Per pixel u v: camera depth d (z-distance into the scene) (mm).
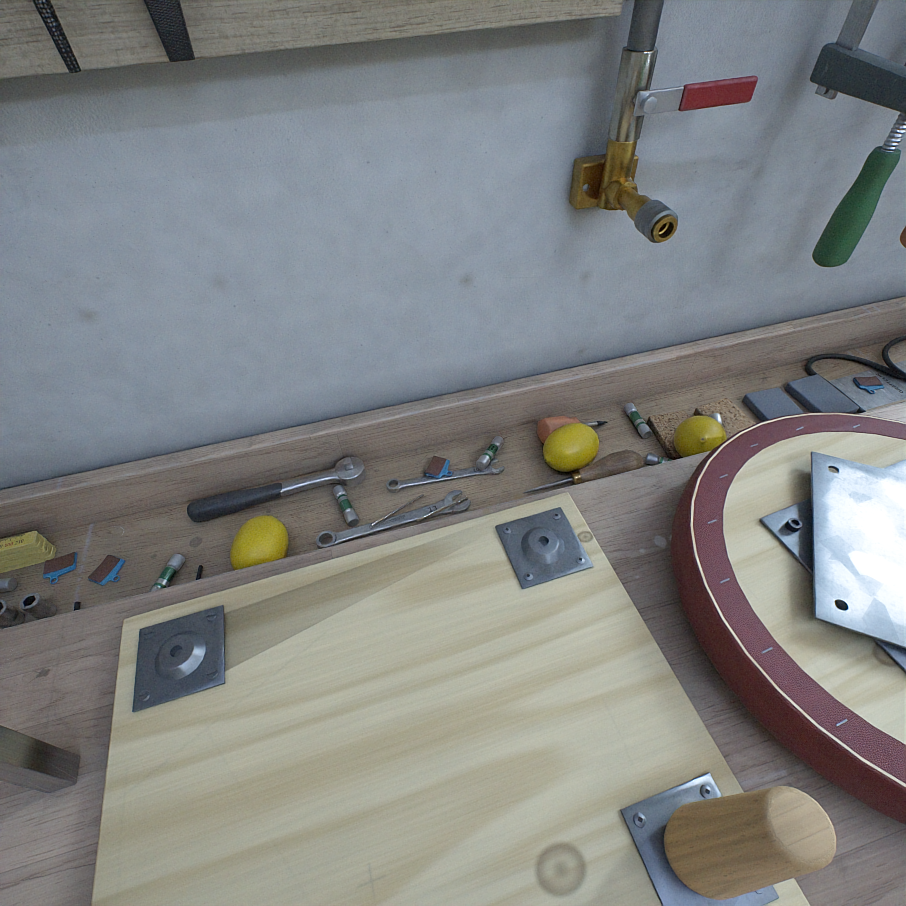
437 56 384
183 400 540
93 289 437
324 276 484
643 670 383
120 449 563
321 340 532
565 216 506
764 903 294
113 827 330
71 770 360
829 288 683
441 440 645
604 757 347
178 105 364
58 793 359
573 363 656
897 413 571
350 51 368
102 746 378
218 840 324
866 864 320
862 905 307
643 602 436
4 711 396
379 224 463
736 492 431
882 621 342
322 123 395
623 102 408
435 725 363
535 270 541
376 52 373
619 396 677
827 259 474
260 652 401
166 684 385
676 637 416
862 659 340
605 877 306
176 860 318
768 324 703
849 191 443
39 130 354
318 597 430
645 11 366
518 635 403
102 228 406
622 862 310
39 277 419
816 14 434
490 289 543
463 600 424
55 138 359
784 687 330
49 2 278
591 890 302
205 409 555
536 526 466
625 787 335
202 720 370
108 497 566
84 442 544
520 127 436
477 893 303
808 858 204
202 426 570
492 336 589
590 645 396
